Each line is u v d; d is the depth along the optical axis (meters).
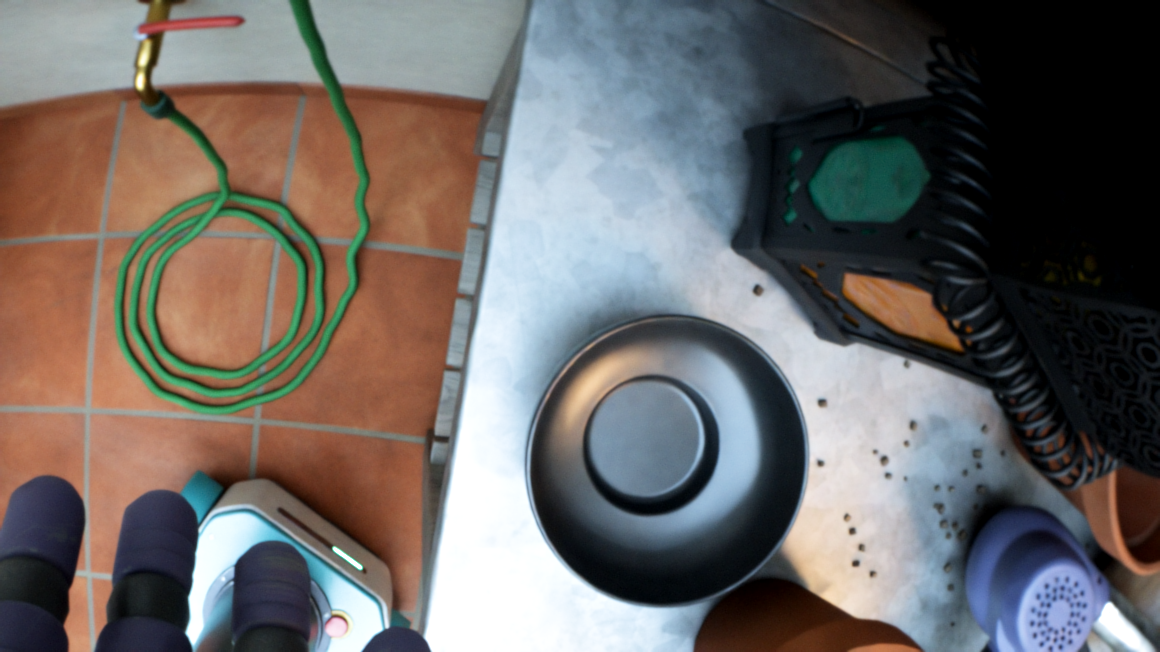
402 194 1.002
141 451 1.189
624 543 0.351
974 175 0.128
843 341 0.295
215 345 1.109
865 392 0.332
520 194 0.291
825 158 0.212
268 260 1.046
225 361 1.123
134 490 1.221
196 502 1.117
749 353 0.287
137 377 1.126
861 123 0.174
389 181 0.990
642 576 0.348
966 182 0.120
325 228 1.025
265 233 1.025
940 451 0.346
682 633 0.400
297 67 0.755
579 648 0.403
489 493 0.361
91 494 1.220
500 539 0.373
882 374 0.327
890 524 0.368
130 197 0.973
